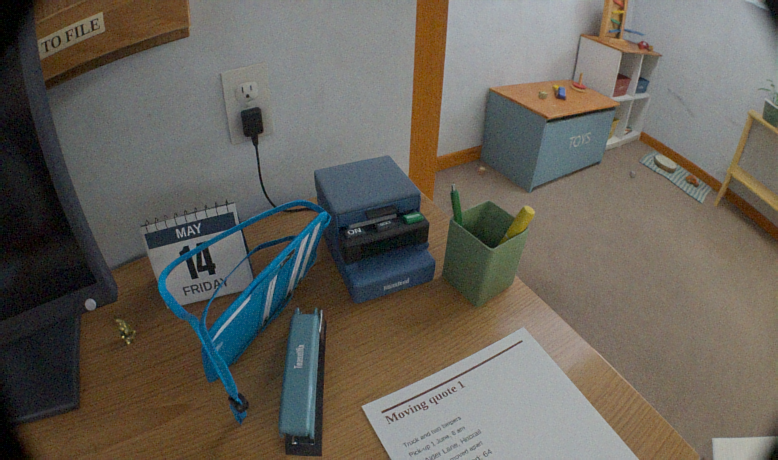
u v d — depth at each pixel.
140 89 0.407
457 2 1.609
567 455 0.319
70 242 0.275
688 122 2.326
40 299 0.273
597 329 1.336
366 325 0.451
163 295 0.309
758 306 1.357
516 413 0.361
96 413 0.312
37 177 0.228
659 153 2.644
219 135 0.517
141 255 0.537
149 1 0.300
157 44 0.382
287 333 0.436
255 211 0.626
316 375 0.357
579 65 2.288
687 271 1.578
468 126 2.124
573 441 0.330
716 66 1.910
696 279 1.533
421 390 0.385
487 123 2.137
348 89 0.594
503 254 0.435
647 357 1.216
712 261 1.637
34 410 0.271
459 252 0.462
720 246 1.740
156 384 0.360
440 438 0.342
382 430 0.348
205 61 0.442
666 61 2.295
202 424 0.333
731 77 1.828
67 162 0.385
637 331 1.316
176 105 0.452
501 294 0.493
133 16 0.298
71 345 0.358
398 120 0.684
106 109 0.389
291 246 0.364
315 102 0.576
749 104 1.768
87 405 0.316
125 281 0.477
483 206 0.487
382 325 0.452
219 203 0.578
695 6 1.838
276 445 0.328
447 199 1.962
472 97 2.015
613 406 0.358
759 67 1.570
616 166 2.373
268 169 0.597
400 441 0.339
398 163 0.742
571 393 0.375
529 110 1.833
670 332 1.297
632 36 2.473
